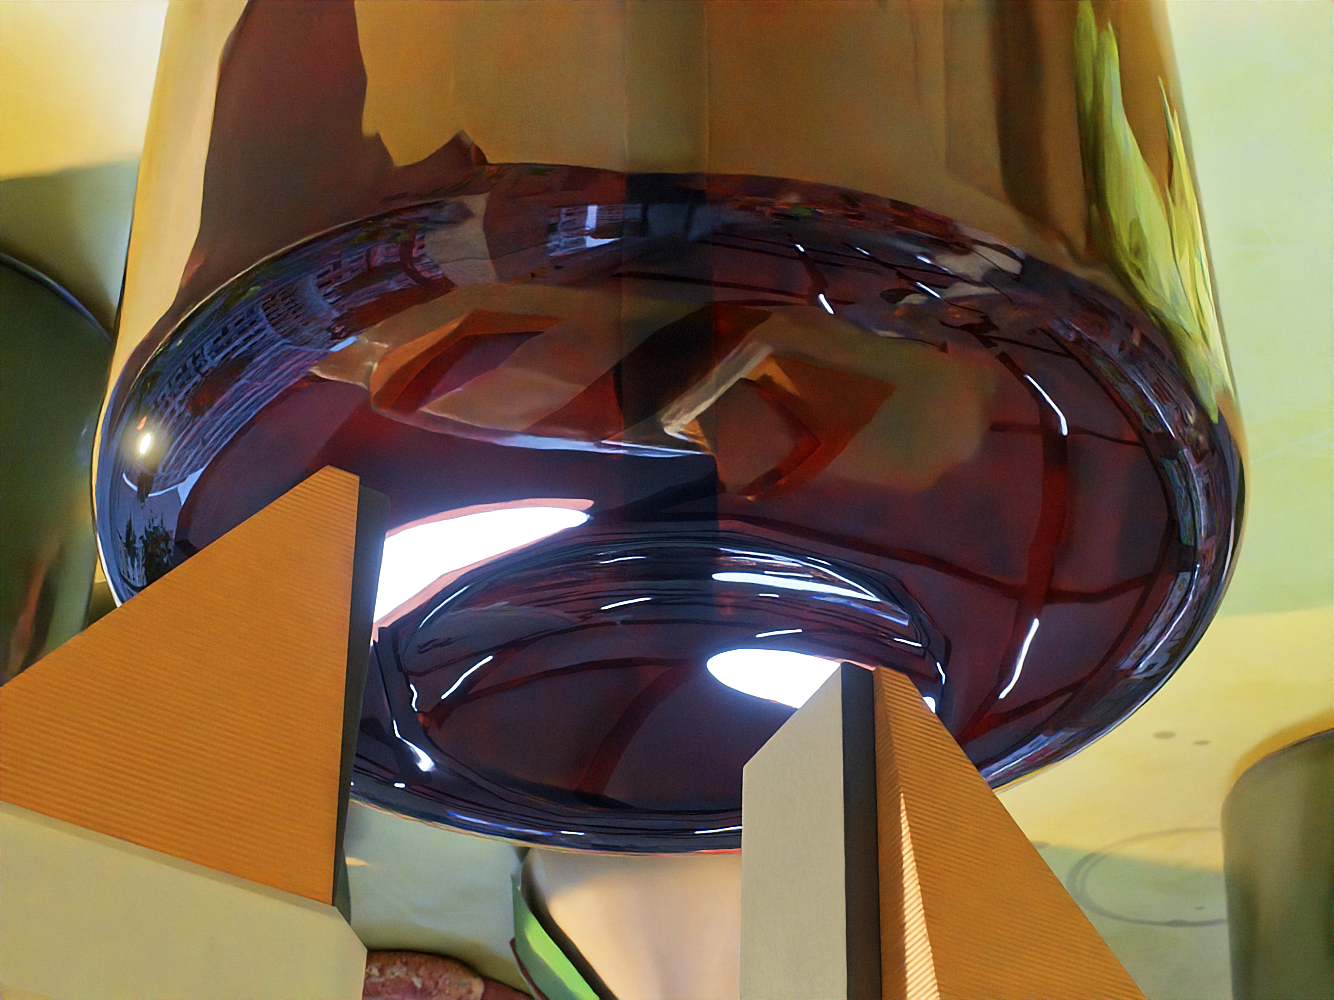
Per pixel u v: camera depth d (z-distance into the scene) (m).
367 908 0.681
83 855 0.089
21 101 0.395
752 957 0.127
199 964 0.089
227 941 0.090
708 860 0.617
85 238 0.426
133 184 0.413
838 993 0.116
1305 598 0.514
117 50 0.384
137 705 0.101
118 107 0.396
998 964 0.116
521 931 0.652
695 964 0.621
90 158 0.407
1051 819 0.612
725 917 0.618
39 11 0.376
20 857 0.088
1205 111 0.385
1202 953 0.686
